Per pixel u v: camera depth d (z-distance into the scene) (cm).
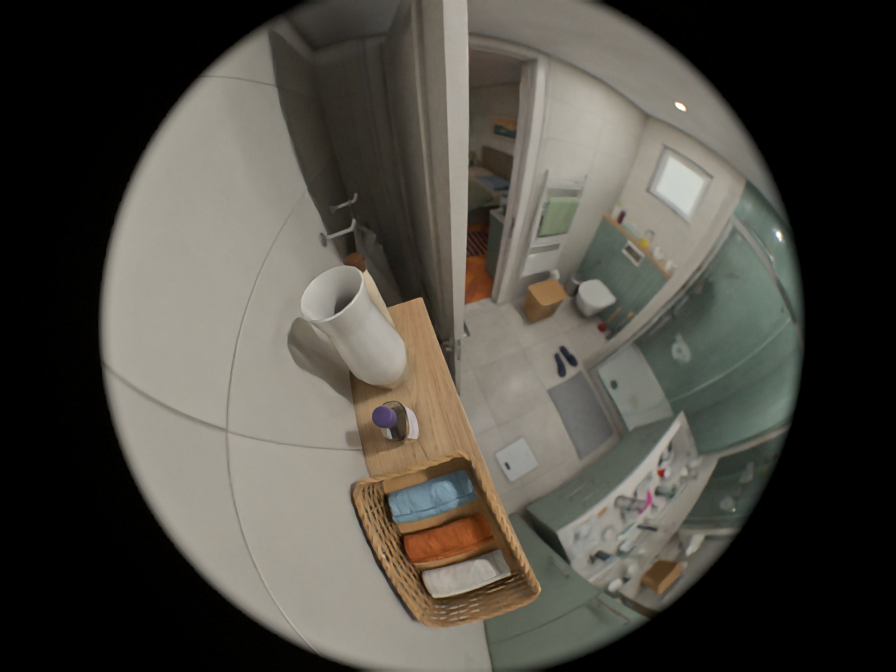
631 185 130.9
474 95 273.0
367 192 96.1
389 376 30.9
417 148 44.3
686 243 97.9
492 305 242.2
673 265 113.7
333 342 23.0
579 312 234.1
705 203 60.7
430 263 84.3
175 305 5.7
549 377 191.2
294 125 25.6
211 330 9.7
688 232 91.4
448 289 67.0
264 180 18.5
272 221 22.0
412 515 22.5
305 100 28.3
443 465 31.4
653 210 120.2
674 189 89.1
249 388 13.1
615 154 106.6
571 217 149.3
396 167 89.8
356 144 71.5
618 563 33.7
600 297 188.6
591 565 41.2
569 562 46.8
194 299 7.9
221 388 9.5
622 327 194.8
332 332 20.3
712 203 53.4
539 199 137.4
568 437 157.0
